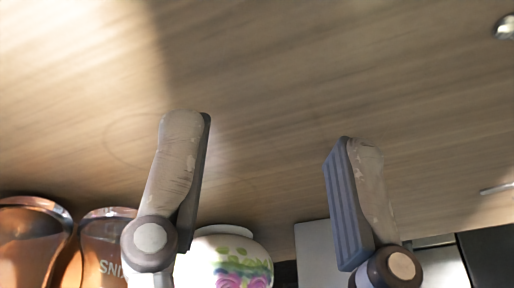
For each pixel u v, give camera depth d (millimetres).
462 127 199
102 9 135
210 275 267
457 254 1784
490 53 156
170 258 81
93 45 148
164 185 91
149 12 136
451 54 156
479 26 145
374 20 141
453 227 318
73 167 224
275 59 156
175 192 90
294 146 211
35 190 247
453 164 231
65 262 277
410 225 312
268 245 345
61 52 151
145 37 145
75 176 233
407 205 279
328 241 284
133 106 179
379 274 90
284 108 183
